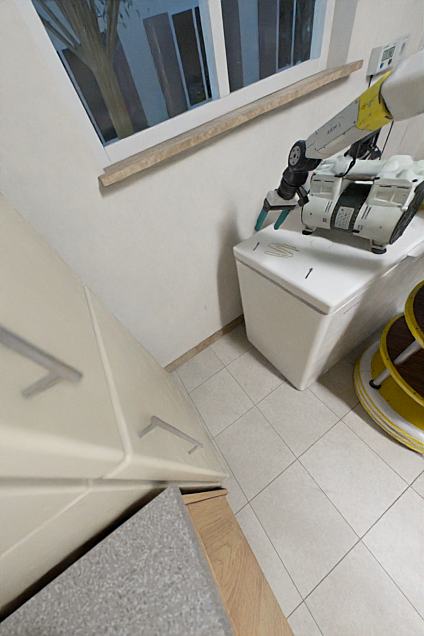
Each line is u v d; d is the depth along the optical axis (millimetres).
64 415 219
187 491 662
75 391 262
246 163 933
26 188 618
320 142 513
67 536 335
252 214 1119
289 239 889
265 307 1011
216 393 1387
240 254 933
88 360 348
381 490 924
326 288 673
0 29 456
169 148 698
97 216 753
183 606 300
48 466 199
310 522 916
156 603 308
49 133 579
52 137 587
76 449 212
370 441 1038
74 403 246
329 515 915
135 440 332
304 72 931
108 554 355
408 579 766
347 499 932
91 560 355
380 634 713
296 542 890
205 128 759
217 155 848
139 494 407
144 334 1218
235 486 1058
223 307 1466
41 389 191
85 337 394
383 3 842
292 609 788
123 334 712
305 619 767
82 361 326
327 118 1017
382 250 703
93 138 701
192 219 954
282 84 912
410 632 702
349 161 667
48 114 559
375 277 674
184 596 305
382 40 931
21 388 189
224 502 855
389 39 946
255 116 781
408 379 795
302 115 940
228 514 802
